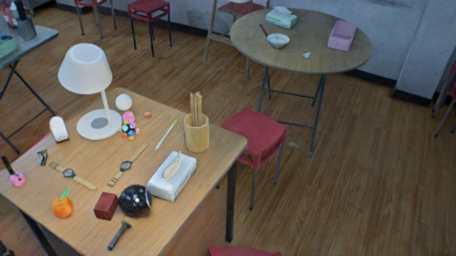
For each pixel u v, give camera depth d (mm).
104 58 1249
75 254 1790
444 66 2622
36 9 4272
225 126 1906
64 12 4192
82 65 1187
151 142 1399
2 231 1868
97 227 1091
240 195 2137
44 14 4149
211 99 2869
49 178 1237
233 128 1897
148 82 3035
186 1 3558
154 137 1422
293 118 2712
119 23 3945
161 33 3758
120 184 1230
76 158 1318
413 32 2727
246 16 2353
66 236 1060
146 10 3081
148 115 1497
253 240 1900
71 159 1313
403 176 2276
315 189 2183
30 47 1985
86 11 4177
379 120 2723
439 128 2523
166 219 1127
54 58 3330
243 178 2241
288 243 1889
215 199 2109
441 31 2487
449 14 2394
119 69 3189
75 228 1084
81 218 1114
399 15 2703
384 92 3023
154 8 3120
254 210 2054
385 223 1992
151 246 1049
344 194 2156
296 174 2276
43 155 1303
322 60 1932
